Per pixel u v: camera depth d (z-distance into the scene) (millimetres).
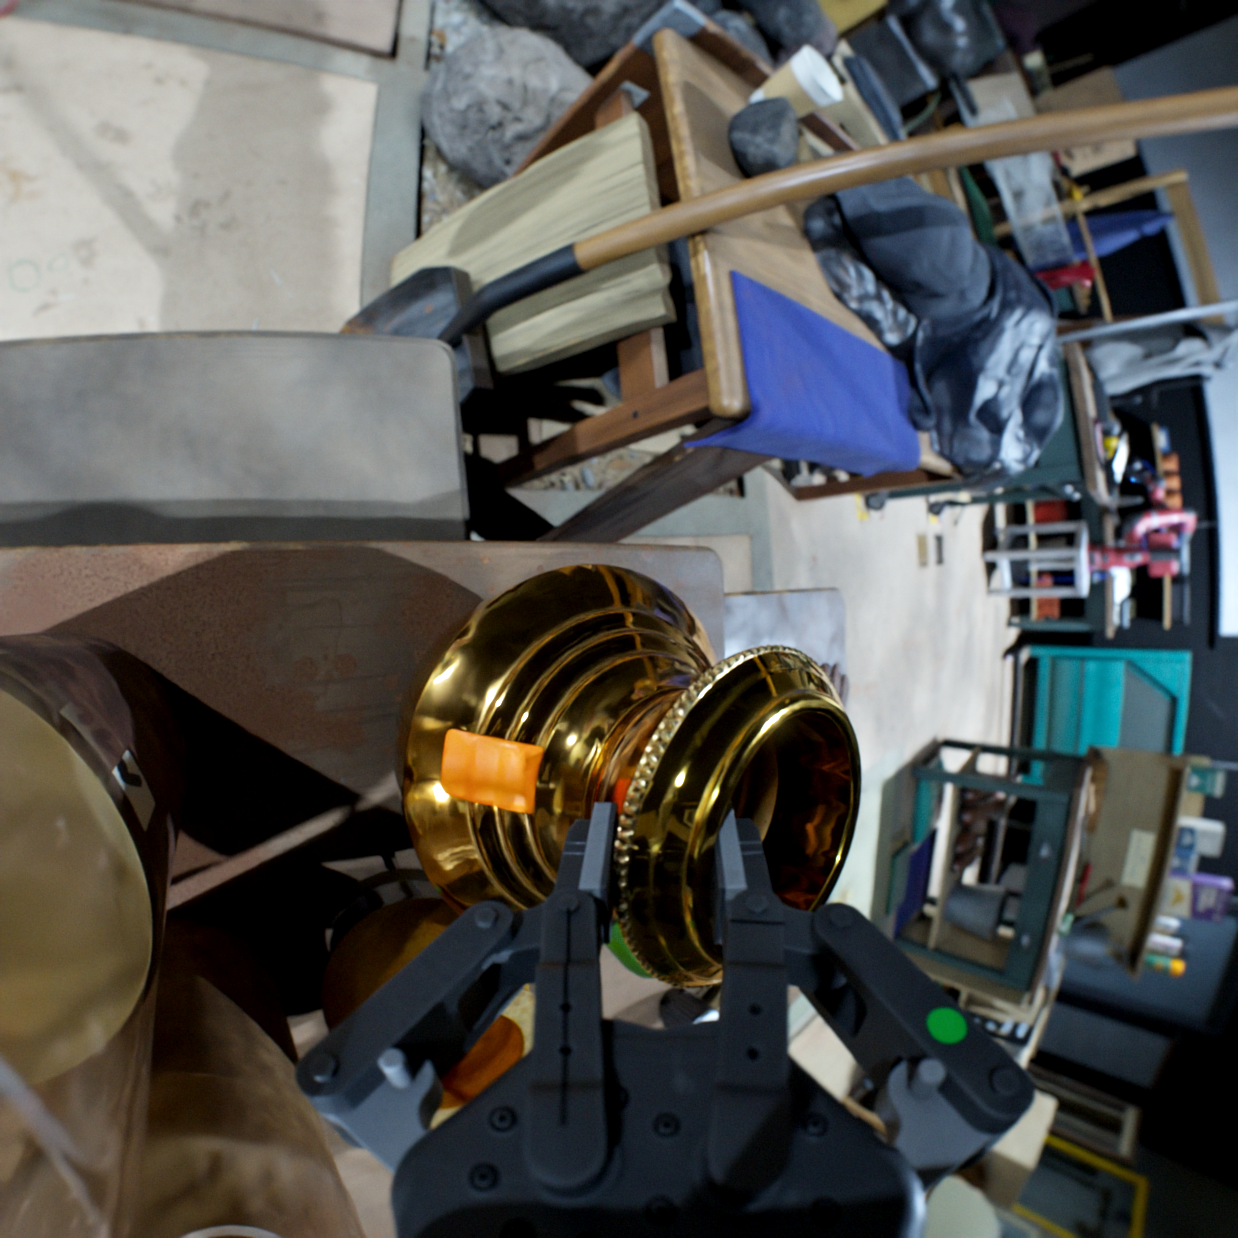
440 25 878
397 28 803
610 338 640
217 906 216
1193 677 2614
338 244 795
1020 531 2961
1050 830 1677
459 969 94
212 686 224
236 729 230
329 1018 184
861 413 670
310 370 340
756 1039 72
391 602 281
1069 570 3391
